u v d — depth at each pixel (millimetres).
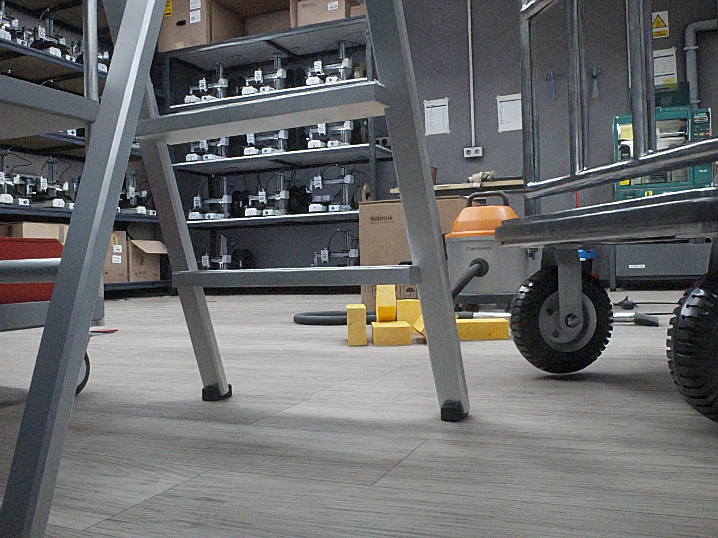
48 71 4974
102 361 1667
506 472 707
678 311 825
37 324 1089
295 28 5107
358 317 1846
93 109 1211
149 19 478
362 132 4968
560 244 1230
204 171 5946
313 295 5006
